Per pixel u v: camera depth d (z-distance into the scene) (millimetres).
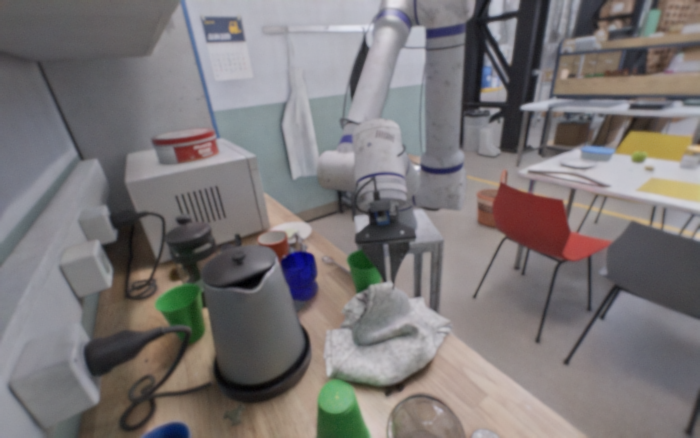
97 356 340
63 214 624
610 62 5640
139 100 1196
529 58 4431
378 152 591
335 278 809
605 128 4098
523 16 4324
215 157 990
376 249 583
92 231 684
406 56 3242
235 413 478
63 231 569
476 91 5585
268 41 2496
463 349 577
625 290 1360
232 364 501
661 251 1120
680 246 1068
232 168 950
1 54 745
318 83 2831
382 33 879
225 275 465
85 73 1091
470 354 566
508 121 4938
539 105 3973
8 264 451
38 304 395
